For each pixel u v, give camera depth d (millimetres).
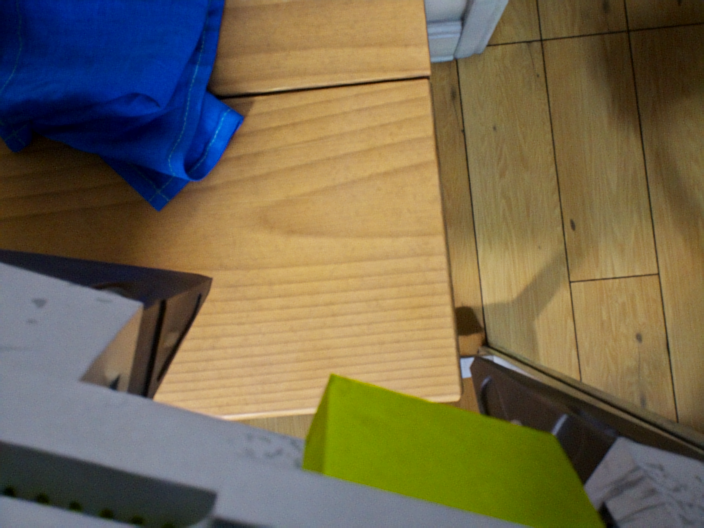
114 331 66
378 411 51
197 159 275
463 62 1068
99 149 270
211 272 275
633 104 1053
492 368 136
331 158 276
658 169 1044
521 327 1036
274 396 270
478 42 1020
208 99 270
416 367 268
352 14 280
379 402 52
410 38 278
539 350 1032
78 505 52
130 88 249
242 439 55
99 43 266
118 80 251
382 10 279
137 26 267
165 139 266
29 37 268
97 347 62
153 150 263
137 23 267
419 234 272
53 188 280
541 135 1055
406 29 278
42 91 254
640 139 1048
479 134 1059
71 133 273
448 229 1051
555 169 1050
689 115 1047
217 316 273
